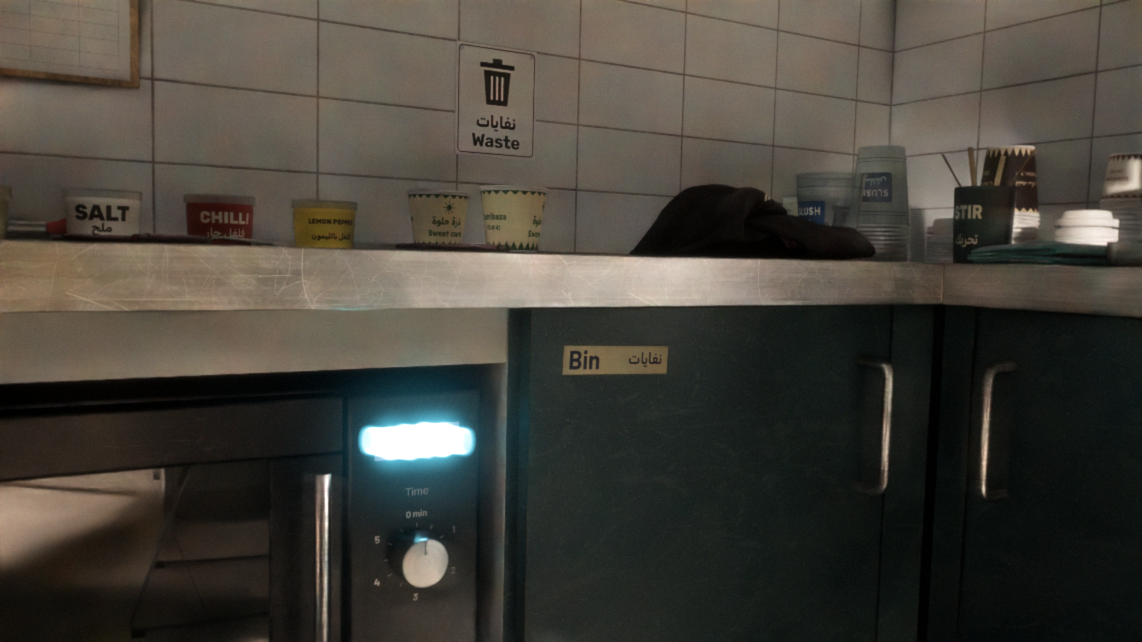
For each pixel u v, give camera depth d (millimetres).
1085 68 1407
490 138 1322
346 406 688
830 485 906
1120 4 1360
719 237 834
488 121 1318
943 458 961
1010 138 1519
